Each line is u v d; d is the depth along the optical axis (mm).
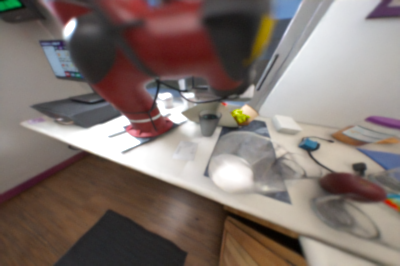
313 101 470
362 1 256
